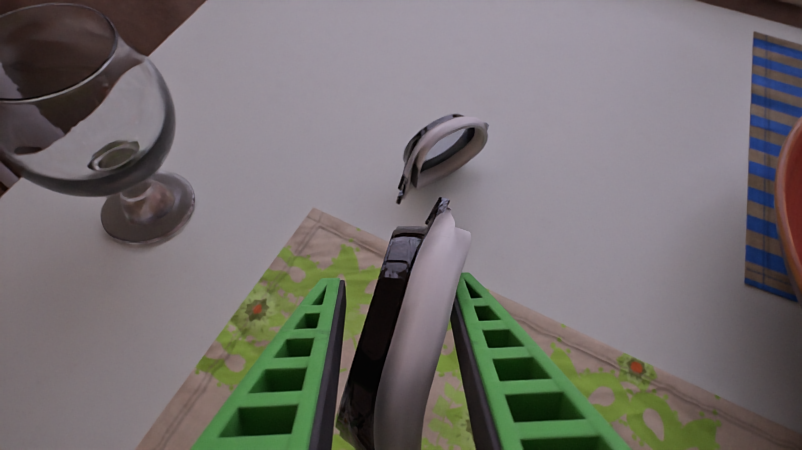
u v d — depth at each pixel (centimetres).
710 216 28.5
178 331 23.0
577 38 36.6
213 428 6.5
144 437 20.5
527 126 31.5
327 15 36.3
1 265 24.3
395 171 28.9
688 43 37.1
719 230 28.0
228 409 6.8
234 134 29.6
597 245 27.0
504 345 8.7
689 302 25.5
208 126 29.9
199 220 26.3
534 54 35.3
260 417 7.0
